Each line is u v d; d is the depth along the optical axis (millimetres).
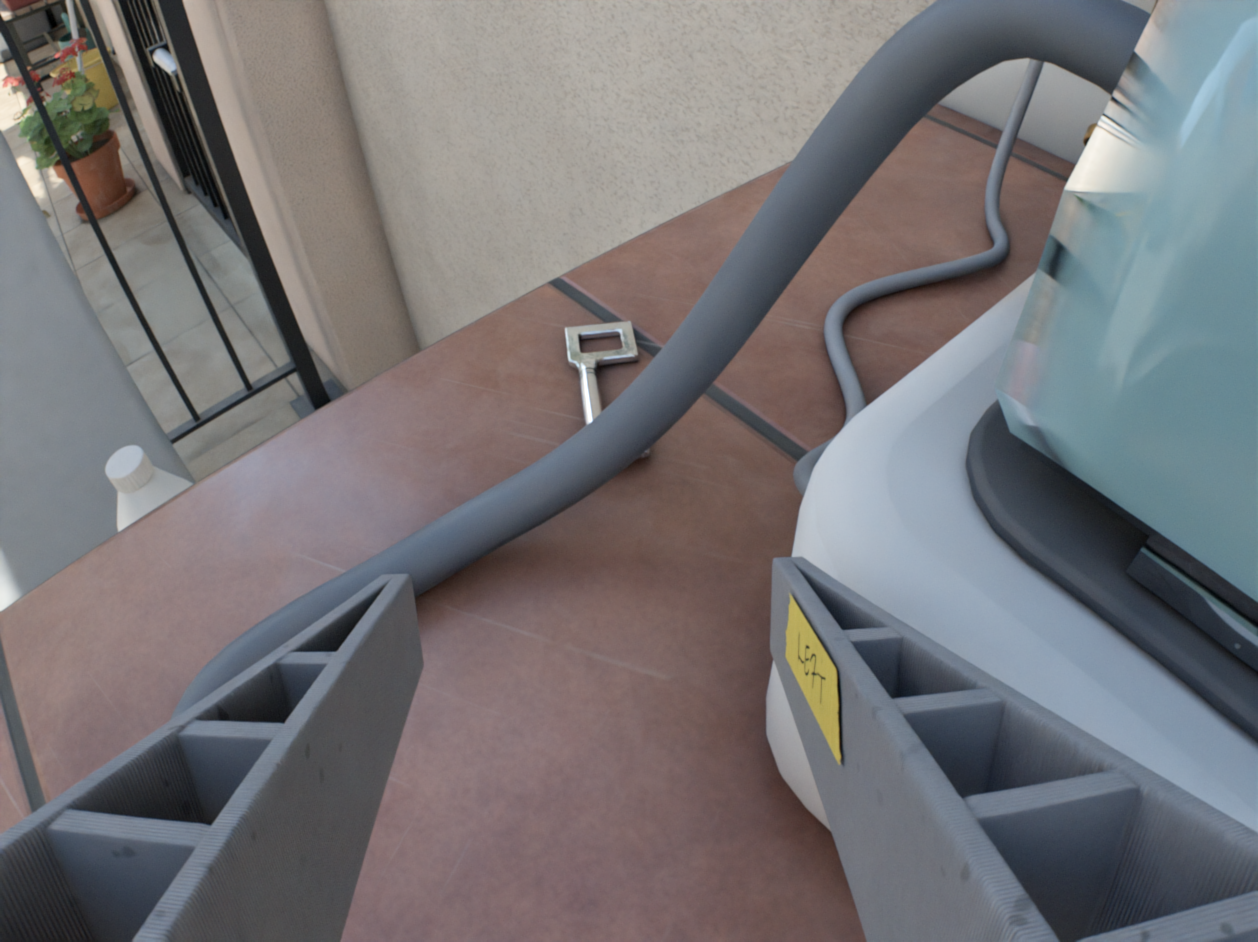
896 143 154
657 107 649
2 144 622
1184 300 77
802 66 509
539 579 232
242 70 1041
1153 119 73
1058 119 381
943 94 141
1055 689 96
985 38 123
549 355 296
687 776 192
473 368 294
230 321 1806
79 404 832
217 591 234
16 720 204
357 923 169
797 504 245
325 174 1234
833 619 83
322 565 239
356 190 1290
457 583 233
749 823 183
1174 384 82
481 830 185
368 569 218
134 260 2056
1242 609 87
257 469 267
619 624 221
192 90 1053
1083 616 101
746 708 203
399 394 287
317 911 60
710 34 555
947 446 123
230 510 255
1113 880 50
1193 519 87
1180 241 74
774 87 540
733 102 579
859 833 67
